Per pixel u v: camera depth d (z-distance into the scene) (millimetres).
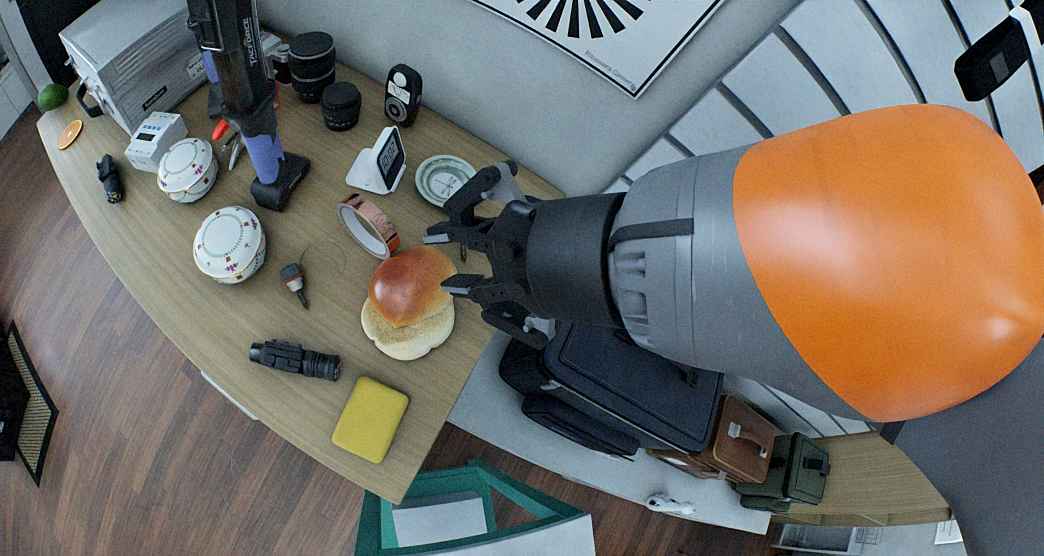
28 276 485
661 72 344
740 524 743
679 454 636
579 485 1187
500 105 494
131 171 314
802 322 81
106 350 678
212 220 311
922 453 71
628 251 131
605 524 1155
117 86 226
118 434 605
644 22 298
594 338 495
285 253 387
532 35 376
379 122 506
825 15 169
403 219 463
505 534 438
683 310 116
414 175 494
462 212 241
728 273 100
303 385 344
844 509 581
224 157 390
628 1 285
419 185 464
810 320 79
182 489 666
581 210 167
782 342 89
